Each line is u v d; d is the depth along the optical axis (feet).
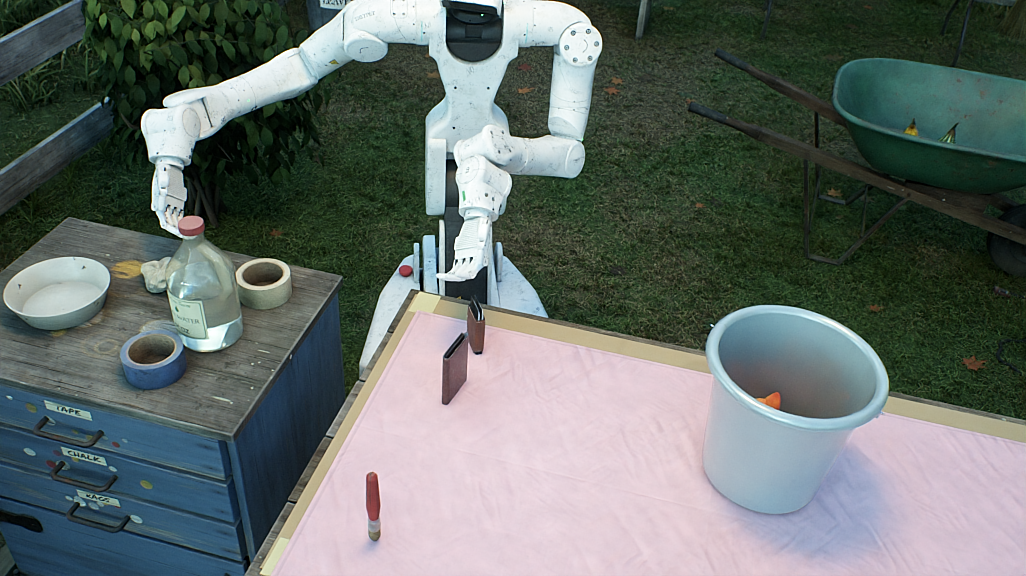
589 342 6.043
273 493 5.712
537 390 5.638
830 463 4.727
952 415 5.703
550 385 5.682
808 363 5.125
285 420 5.657
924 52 16.956
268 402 5.336
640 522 4.874
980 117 11.184
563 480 5.073
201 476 5.208
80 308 5.347
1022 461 5.418
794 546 4.813
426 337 5.972
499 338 6.011
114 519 5.703
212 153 9.976
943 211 10.633
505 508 4.891
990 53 17.214
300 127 10.700
